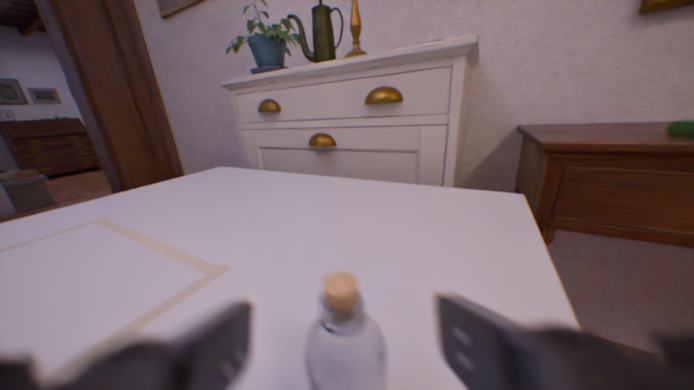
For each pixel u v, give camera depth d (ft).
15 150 13.212
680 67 1.762
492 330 0.178
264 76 2.407
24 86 14.220
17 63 13.923
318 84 2.225
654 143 1.205
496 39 2.207
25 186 9.123
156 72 4.923
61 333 0.689
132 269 0.966
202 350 0.181
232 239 1.147
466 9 2.242
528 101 2.237
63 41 6.172
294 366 0.556
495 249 0.933
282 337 0.630
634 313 2.361
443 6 2.317
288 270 0.894
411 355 0.562
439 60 1.699
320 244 1.052
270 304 0.741
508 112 2.336
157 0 4.135
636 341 2.426
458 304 0.232
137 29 4.681
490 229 1.078
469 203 1.363
